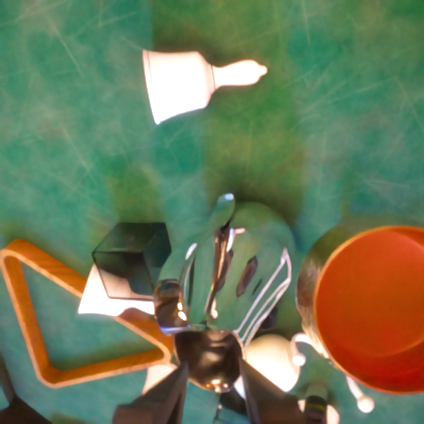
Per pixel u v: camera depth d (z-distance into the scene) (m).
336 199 0.510
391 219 0.325
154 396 0.223
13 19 0.515
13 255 0.677
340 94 0.451
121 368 0.745
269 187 0.528
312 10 0.420
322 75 0.447
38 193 0.641
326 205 0.518
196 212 0.577
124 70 0.506
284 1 0.423
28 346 0.791
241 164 0.523
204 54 0.471
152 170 0.564
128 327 0.685
